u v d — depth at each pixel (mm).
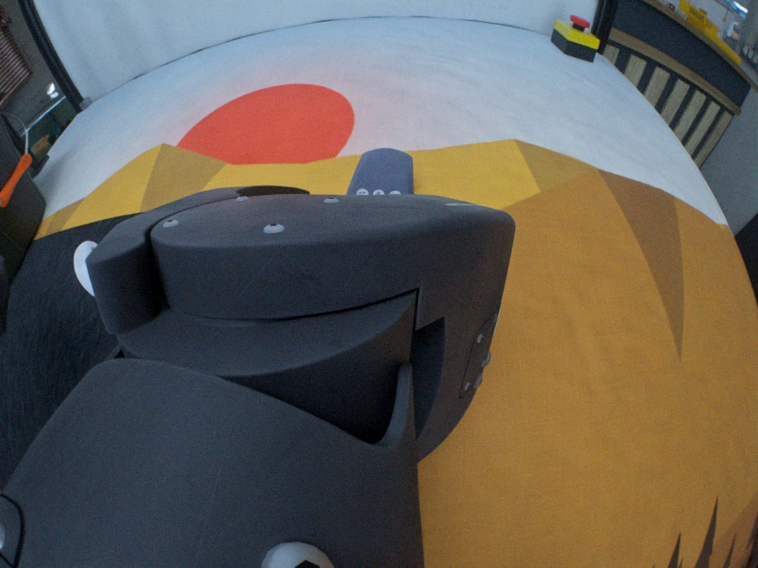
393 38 381
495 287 83
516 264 199
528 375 167
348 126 273
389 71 324
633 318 174
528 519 129
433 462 151
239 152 271
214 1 375
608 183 230
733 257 185
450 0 398
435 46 361
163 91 392
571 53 365
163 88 400
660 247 197
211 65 408
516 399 162
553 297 187
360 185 209
